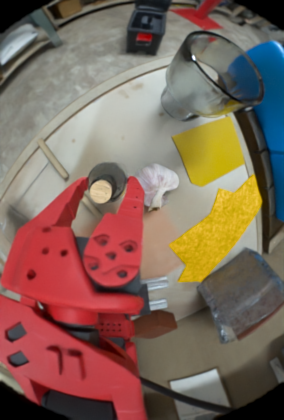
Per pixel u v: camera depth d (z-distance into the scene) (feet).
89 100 0.471
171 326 0.909
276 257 1.051
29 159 0.514
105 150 0.561
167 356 0.864
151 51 1.882
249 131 0.688
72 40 1.423
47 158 0.530
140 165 0.604
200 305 1.142
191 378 0.492
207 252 0.820
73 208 0.287
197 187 0.671
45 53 1.418
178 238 0.755
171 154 0.600
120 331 0.453
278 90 0.280
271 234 1.026
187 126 0.559
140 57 2.069
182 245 0.775
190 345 0.882
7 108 1.899
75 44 1.542
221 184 0.681
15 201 0.570
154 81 0.463
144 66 0.429
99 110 0.492
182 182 0.653
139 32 1.161
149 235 0.734
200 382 0.403
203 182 0.659
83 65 1.969
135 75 0.447
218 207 0.710
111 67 2.124
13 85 1.611
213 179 0.659
